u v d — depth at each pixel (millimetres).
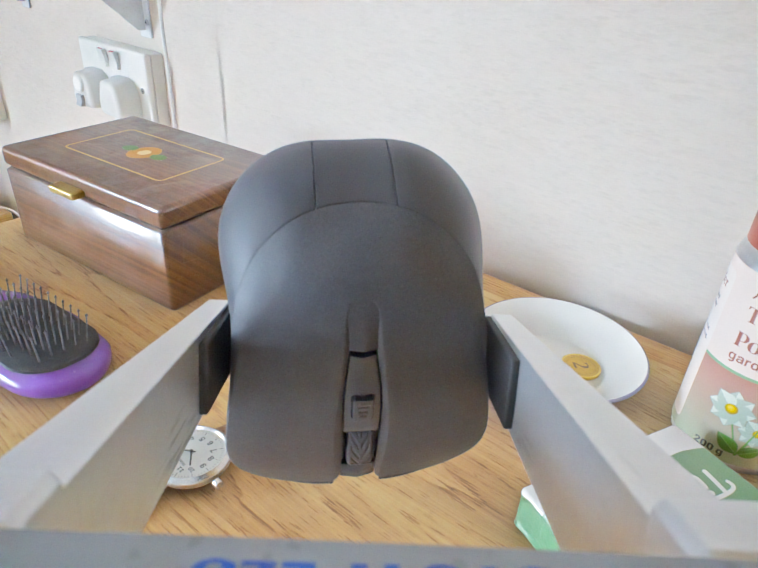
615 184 425
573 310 413
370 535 279
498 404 143
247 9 591
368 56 519
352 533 279
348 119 560
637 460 87
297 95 591
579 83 415
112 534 52
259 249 130
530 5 417
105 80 715
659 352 414
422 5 469
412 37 485
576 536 96
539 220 473
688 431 334
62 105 910
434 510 293
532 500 271
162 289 423
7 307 356
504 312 411
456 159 501
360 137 559
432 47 477
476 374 145
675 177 399
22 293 414
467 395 149
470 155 491
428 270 130
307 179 134
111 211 423
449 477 311
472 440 170
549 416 112
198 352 132
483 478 311
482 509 295
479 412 157
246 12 593
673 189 402
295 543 52
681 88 377
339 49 537
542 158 453
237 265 132
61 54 855
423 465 183
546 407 114
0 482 66
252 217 133
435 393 145
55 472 76
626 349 381
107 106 722
